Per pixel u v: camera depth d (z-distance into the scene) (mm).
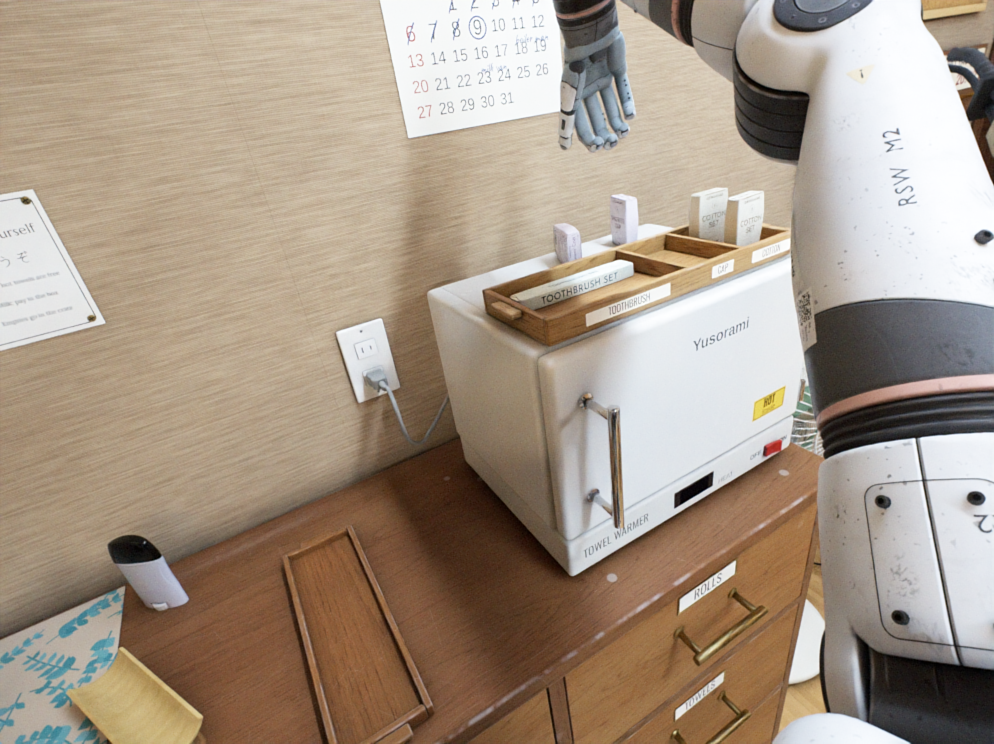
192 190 608
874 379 212
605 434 542
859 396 217
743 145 1022
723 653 766
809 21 270
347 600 633
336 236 705
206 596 677
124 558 624
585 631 561
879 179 234
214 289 655
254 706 539
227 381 702
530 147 800
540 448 548
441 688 528
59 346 598
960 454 183
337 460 827
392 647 570
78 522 673
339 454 825
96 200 568
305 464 802
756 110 309
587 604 590
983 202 221
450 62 697
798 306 263
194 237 625
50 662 619
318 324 735
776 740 126
